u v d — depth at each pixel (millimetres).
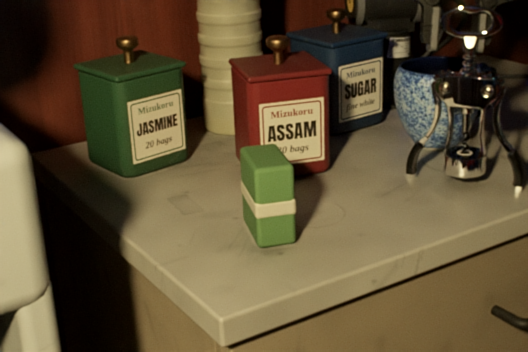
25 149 515
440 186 778
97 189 802
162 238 696
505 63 1185
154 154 830
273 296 601
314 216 726
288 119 785
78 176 836
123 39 814
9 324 574
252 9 894
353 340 666
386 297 672
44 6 897
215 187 796
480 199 747
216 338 587
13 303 533
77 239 856
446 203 741
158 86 813
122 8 945
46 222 969
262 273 633
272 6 1051
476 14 738
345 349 664
